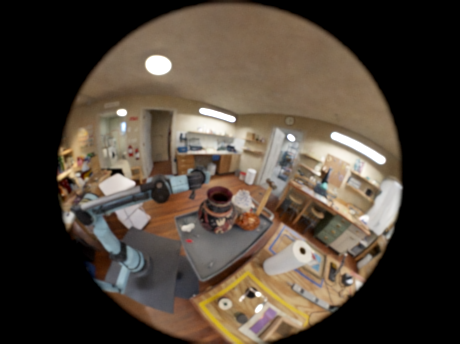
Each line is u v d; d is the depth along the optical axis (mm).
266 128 2320
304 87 575
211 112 1995
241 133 3142
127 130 1133
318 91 483
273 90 971
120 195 79
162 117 2622
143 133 1552
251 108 2128
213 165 3137
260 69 584
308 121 1359
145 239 307
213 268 281
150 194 149
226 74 806
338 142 912
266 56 351
